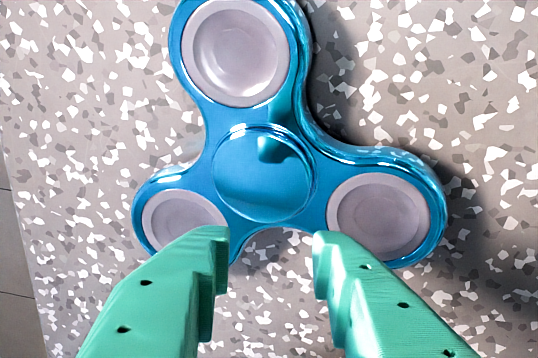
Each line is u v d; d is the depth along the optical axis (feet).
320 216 0.414
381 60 0.383
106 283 0.545
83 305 0.567
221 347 0.551
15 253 4.841
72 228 0.521
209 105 0.391
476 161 0.402
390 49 0.379
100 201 0.498
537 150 0.388
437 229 0.397
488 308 0.459
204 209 0.437
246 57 0.373
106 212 0.503
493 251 0.433
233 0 0.354
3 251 4.863
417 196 0.389
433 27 0.366
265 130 0.384
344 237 0.319
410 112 0.396
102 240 0.520
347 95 0.401
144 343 0.229
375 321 0.249
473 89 0.379
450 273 0.451
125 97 0.443
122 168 0.476
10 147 0.493
